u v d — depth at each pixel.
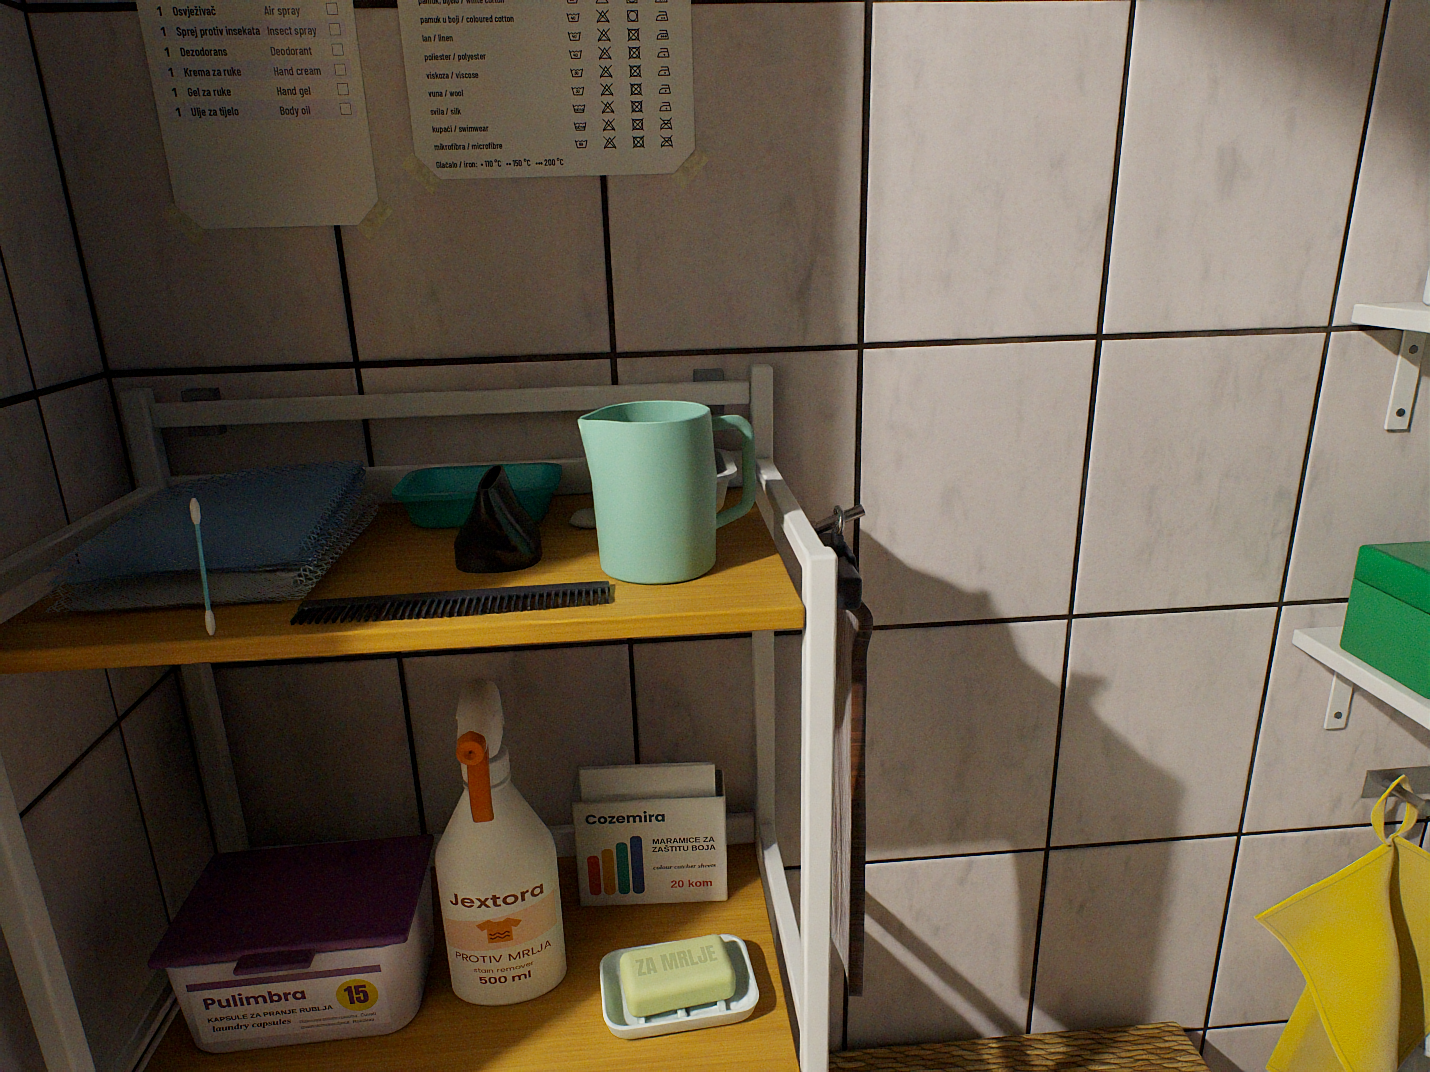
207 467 0.751
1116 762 0.910
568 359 0.750
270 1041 0.663
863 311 0.757
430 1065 0.652
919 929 0.953
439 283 0.722
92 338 0.706
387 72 0.674
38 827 0.617
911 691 0.867
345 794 0.853
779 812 0.896
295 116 0.677
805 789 0.565
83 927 0.659
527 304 0.732
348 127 0.682
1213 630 0.873
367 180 0.694
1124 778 0.916
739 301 0.745
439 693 0.829
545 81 0.683
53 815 0.632
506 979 0.690
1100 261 0.758
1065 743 0.898
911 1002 0.982
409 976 0.670
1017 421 0.794
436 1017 0.691
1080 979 0.991
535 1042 0.668
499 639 0.516
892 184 0.727
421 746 0.844
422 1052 0.662
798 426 0.780
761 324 0.752
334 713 0.827
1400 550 0.787
